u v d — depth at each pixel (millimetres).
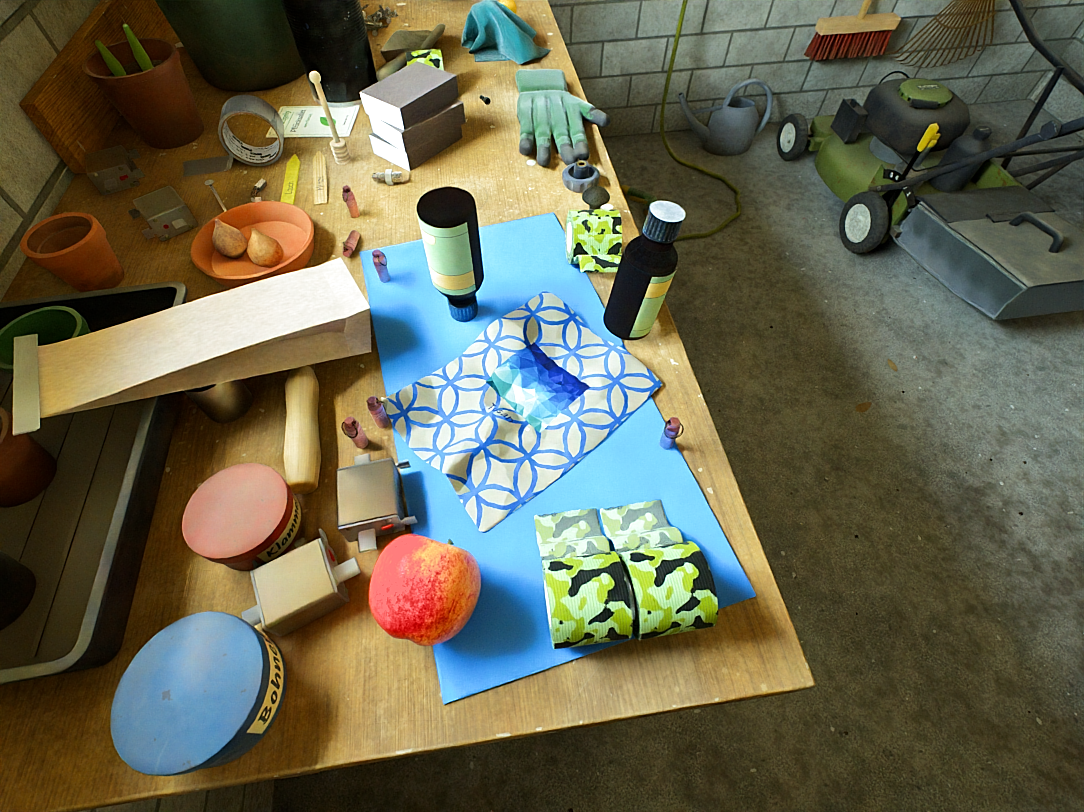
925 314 1681
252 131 744
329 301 460
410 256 588
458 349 512
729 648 363
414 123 650
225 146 666
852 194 1877
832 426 1454
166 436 448
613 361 490
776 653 361
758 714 1075
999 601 1192
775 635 367
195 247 569
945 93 1726
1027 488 1344
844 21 1940
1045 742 1042
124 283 574
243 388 470
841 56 2044
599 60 2018
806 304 1713
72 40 711
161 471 436
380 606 323
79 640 325
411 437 453
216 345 419
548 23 931
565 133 701
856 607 1188
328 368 505
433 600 317
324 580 364
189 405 483
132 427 465
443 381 486
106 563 352
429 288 560
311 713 345
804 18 1996
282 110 769
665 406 475
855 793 1001
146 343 421
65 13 714
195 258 559
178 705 305
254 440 461
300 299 458
